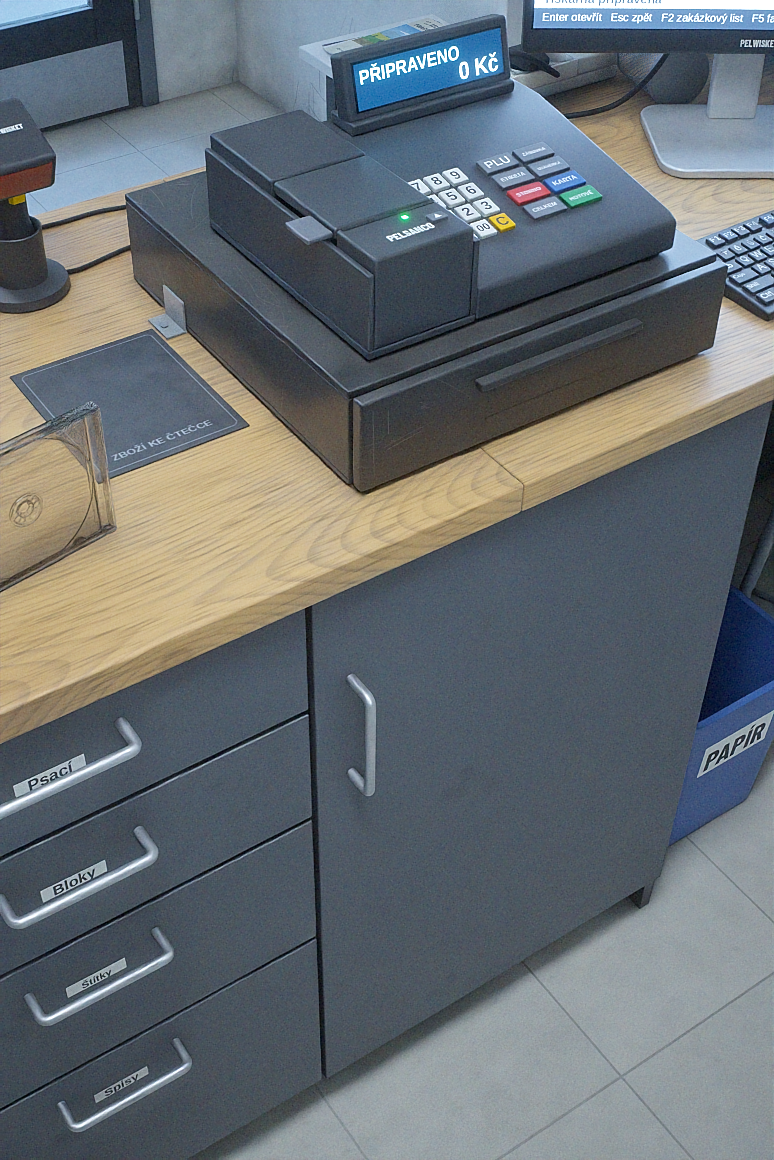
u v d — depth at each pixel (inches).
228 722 47.87
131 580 45.06
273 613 45.23
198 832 50.47
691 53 64.57
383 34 117.77
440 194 50.44
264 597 44.61
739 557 100.98
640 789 68.85
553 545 52.75
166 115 151.91
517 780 61.40
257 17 149.77
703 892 80.19
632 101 71.36
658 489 54.60
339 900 58.72
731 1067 72.31
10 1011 50.25
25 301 56.09
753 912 79.23
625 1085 71.56
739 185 64.95
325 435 48.43
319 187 48.00
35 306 56.28
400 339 47.15
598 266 50.61
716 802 82.19
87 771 43.10
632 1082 71.68
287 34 145.96
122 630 43.43
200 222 53.80
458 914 65.53
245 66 156.03
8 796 43.81
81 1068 55.07
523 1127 69.88
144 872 50.02
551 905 70.71
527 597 53.74
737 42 64.24
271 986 59.64
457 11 120.99
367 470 47.45
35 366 53.64
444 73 53.46
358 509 47.73
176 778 48.04
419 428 47.72
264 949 57.60
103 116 151.64
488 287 48.11
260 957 57.78
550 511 51.41
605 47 64.15
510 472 49.36
